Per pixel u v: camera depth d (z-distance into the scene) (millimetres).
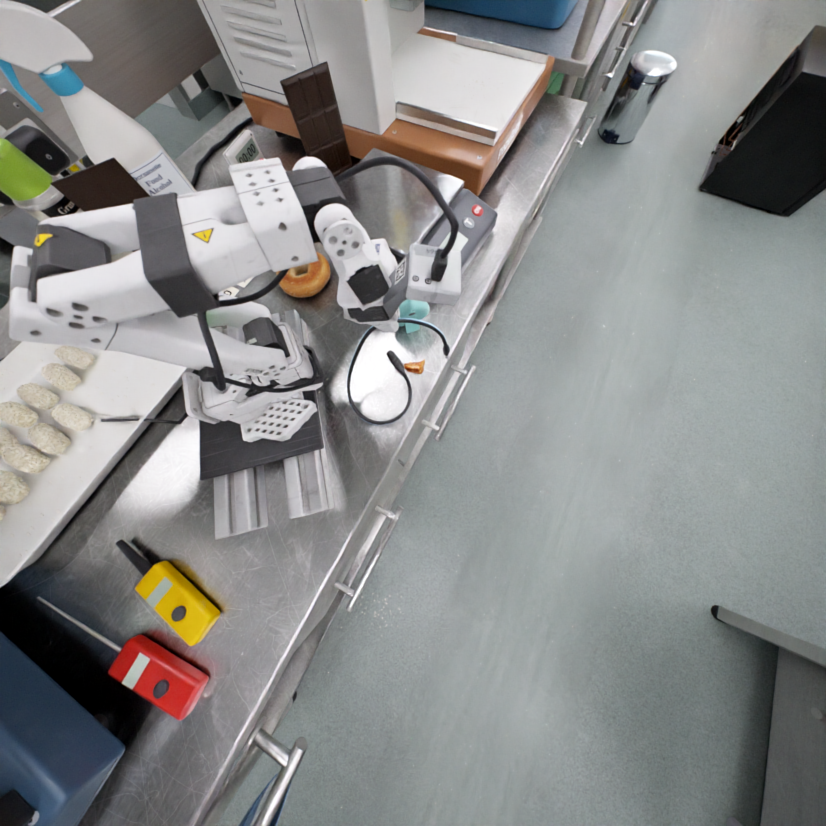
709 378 1292
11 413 391
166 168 431
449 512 1138
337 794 880
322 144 461
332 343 441
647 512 1117
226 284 161
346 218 161
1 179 326
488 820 852
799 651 766
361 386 416
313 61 440
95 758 256
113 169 343
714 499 1126
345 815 865
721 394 1266
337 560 343
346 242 166
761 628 860
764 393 1262
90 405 416
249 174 159
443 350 390
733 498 1125
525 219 520
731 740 895
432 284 189
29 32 301
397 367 412
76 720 273
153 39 494
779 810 782
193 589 330
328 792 882
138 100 510
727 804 849
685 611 1008
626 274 1495
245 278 165
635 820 844
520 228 512
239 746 298
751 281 1459
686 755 887
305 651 840
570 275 1504
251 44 459
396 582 1063
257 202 150
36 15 298
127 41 471
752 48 2148
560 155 576
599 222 1620
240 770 688
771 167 1456
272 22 419
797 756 795
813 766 763
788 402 1246
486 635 1002
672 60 1559
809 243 1528
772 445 1187
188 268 140
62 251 139
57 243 139
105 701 304
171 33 510
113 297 137
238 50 479
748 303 1416
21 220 1151
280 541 351
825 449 1176
